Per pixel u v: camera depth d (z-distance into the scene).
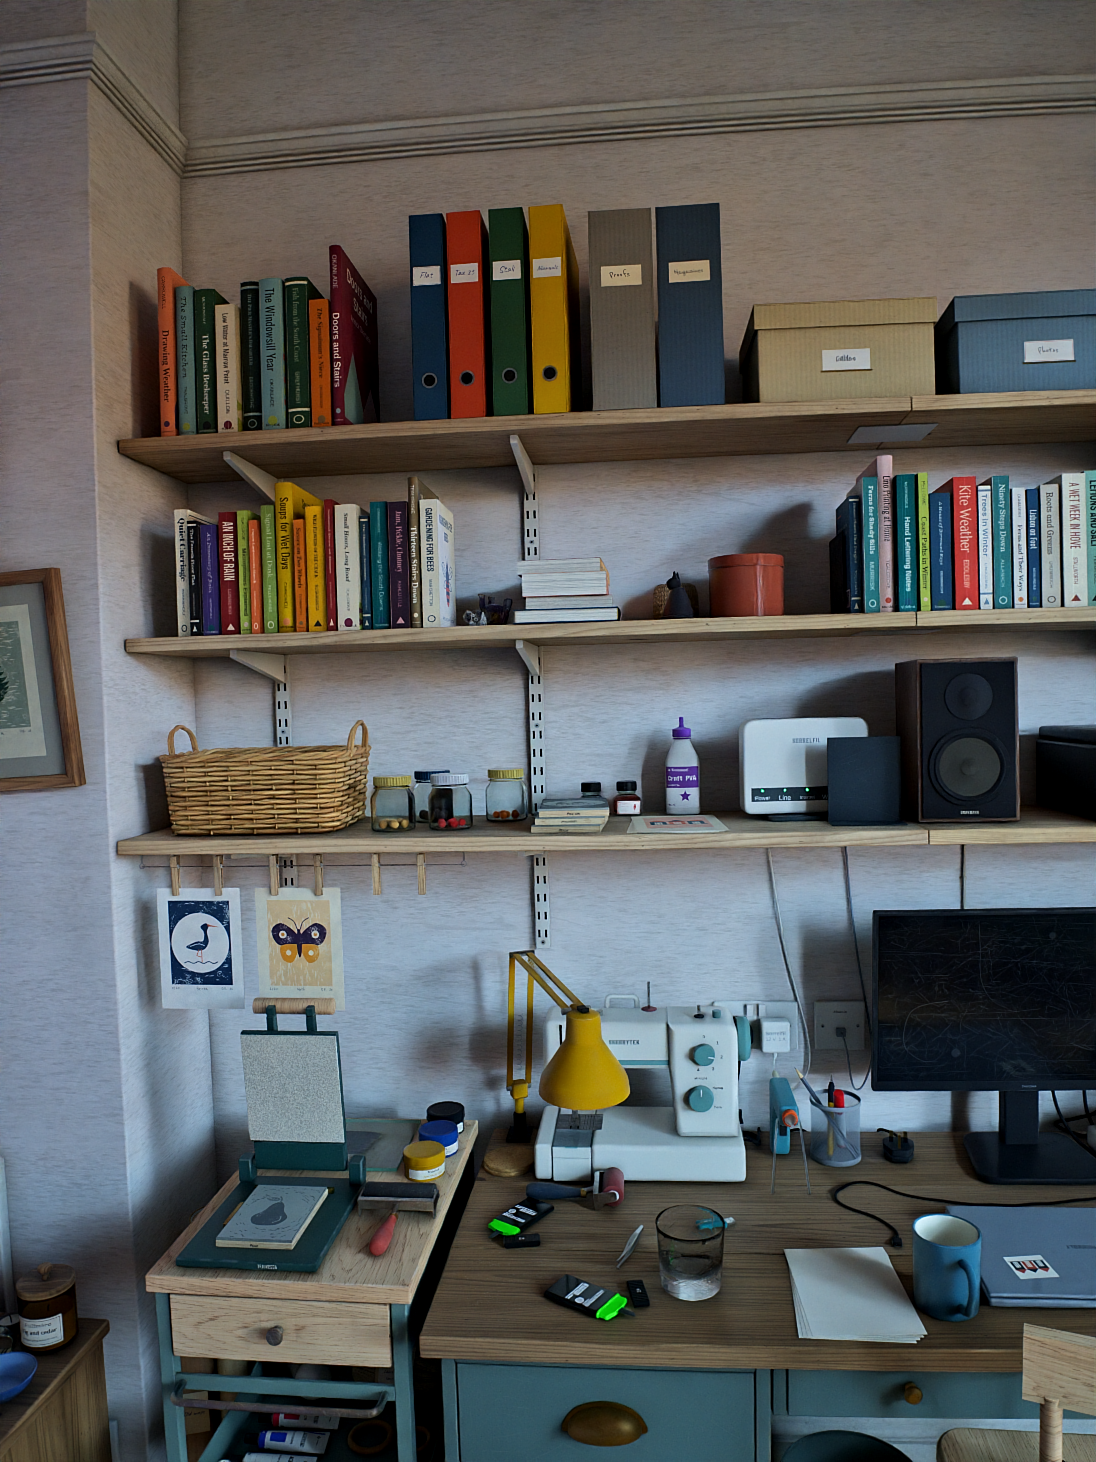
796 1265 1.298
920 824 1.470
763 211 1.691
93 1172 1.538
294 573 1.552
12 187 1.493
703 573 1.723
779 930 1.733
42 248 1.492
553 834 1.477
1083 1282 1.201
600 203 1.716
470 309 1.496
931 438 1.604
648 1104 1.765
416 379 1.508
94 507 1.498
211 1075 1.840
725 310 1.703
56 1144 1.542
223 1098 1.839
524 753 1.763
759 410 1.460
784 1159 1.608
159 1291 1.253
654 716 1.740
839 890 1.721
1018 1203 1.437
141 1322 1.550
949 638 1.688
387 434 1.513
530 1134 1.717
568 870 1.764
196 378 1.558
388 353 1.760
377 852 1.488
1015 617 1.437
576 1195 1.493
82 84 1.477
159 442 1.547
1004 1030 1.561
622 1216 1.445
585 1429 1.164
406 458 1.654
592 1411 1.176
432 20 1.732
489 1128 1.794
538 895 1.758
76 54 1.460
